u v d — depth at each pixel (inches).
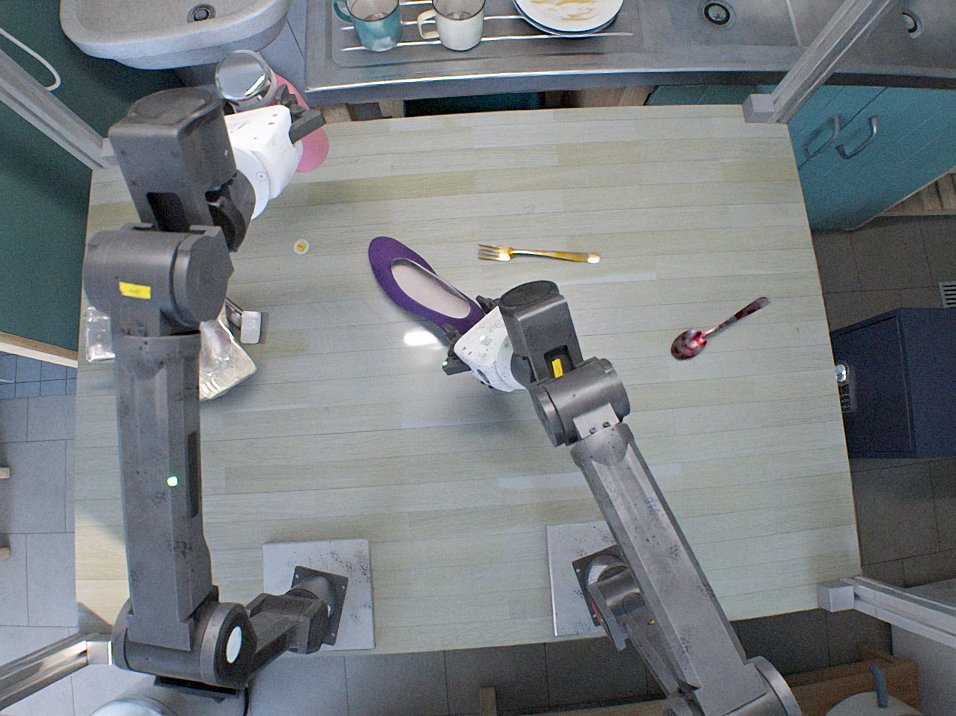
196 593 14.84
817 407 33.54
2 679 23.10
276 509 32.29
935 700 54.83
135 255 12.50
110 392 33.31
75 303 44.87
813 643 63.43
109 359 29.18
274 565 31.18
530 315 19.05
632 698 62.40
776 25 45.36
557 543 31.54
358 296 34.44
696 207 35.62
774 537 32.23
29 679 25.16
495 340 24.19
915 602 25.53
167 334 13.18
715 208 35.63
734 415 33.43
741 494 32.65
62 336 43.00
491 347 24.02
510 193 35.64
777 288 34.78
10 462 66.09
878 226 72.40
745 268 34.98
